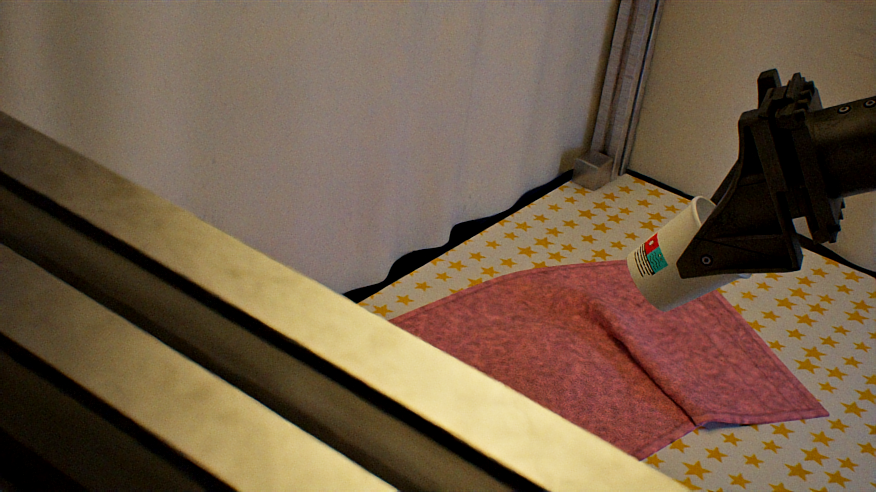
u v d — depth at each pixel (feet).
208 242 0.603
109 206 0.621
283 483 0.468
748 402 4.227
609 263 4.885
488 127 4.865
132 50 3.178
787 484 3.915
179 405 0.499
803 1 4.915
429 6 4.224
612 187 5.457
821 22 4.910
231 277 0.580
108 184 0.639
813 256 5.142
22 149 0.659
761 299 4.814
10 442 0.590
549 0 4.749
